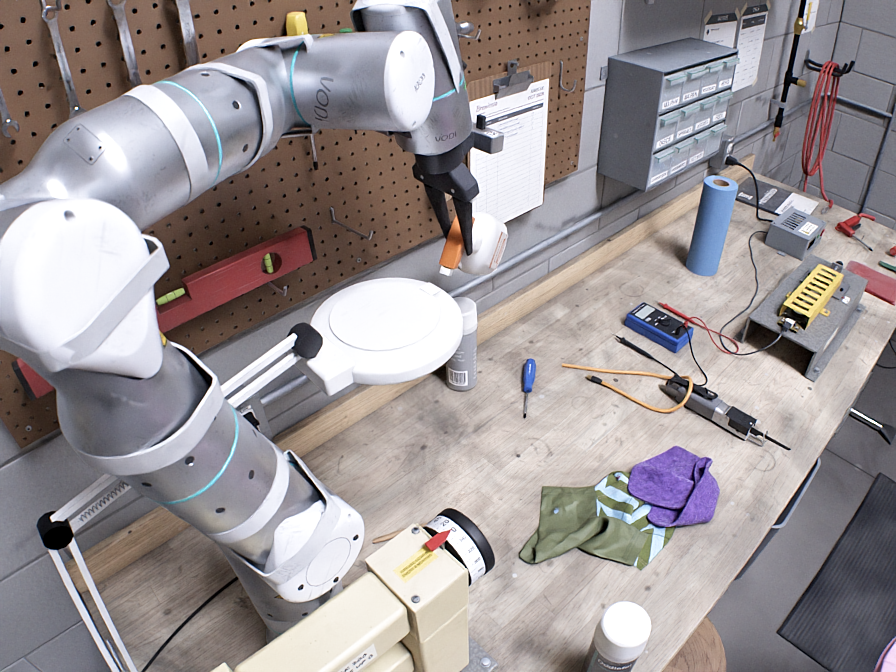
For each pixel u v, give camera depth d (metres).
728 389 1.318
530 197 1.303
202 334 0.899
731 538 1.026
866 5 2.233
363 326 0.730
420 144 0.715
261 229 0.891
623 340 1.436
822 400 1.282
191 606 0.931
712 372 1.362
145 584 0.956
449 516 0.721
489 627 0.917
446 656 0.772
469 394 1.319
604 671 0.750
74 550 0.566
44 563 0.878
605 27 1.267
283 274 0.890
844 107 2.535
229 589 0.960
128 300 0.341
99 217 0.317
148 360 0.371
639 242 1.796
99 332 0.324
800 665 1.643
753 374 1.354
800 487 1.883
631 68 1.291
